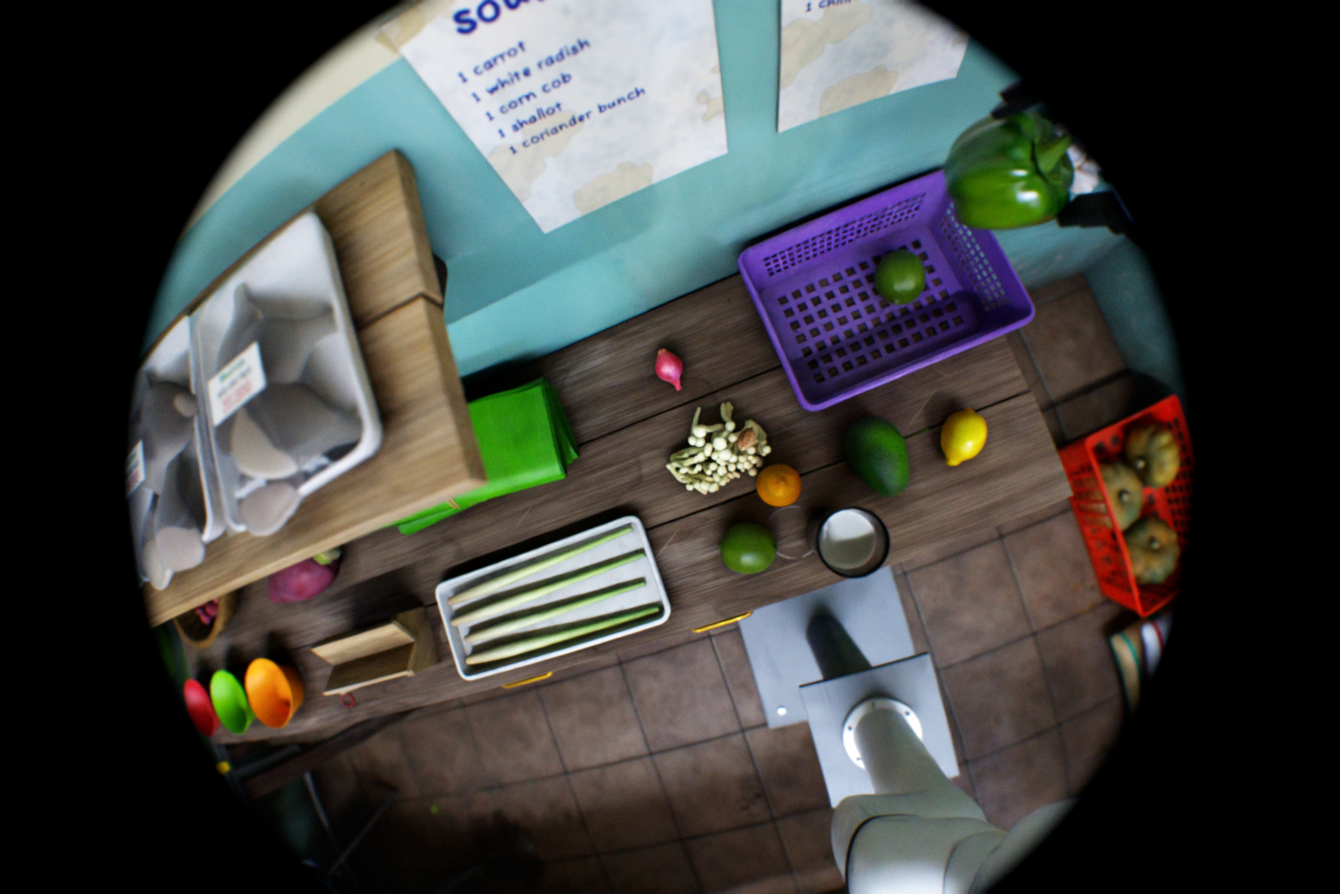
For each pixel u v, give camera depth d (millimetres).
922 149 489
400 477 266
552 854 1433
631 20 260
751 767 1339
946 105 420
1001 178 253
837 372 609
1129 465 1116
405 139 293
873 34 311
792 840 1296
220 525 280
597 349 677
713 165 428
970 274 584
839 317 612
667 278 607
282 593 668
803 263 609
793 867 1287
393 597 713
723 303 646
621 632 616
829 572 592
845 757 722
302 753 1044
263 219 300
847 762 720
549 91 294
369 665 639
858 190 540
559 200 402
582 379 678
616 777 1414
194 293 327
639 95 321
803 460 609
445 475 260
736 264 630
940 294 590
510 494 686
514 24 239
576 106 314
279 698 743
